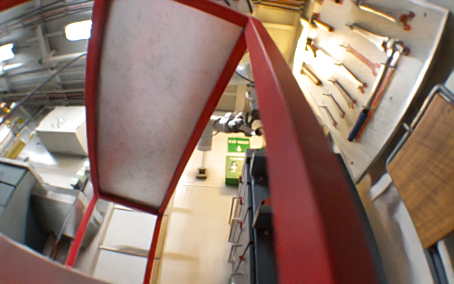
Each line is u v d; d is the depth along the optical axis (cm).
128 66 55.5
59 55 179.9
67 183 147.4
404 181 44.4
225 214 143.4
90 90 57.2
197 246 124.2
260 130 107.0
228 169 173.7
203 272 111.7
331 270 6.5
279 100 15.7
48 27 154.8
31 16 127.1
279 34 173.8
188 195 152.9
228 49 52.6
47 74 194.4
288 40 177.3
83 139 162.7
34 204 96.8
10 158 104.6
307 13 142.3
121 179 95.3
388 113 56.7
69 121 159.7
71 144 160.2
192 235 129.7
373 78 64.0
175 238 126.9
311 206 8.9
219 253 121.8
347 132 82.3
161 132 73.5
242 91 206.4
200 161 179.0
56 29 158.4
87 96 58.7
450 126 30.2
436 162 34.1
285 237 9.7
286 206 10.6
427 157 37.1
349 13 74.8
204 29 48.7
